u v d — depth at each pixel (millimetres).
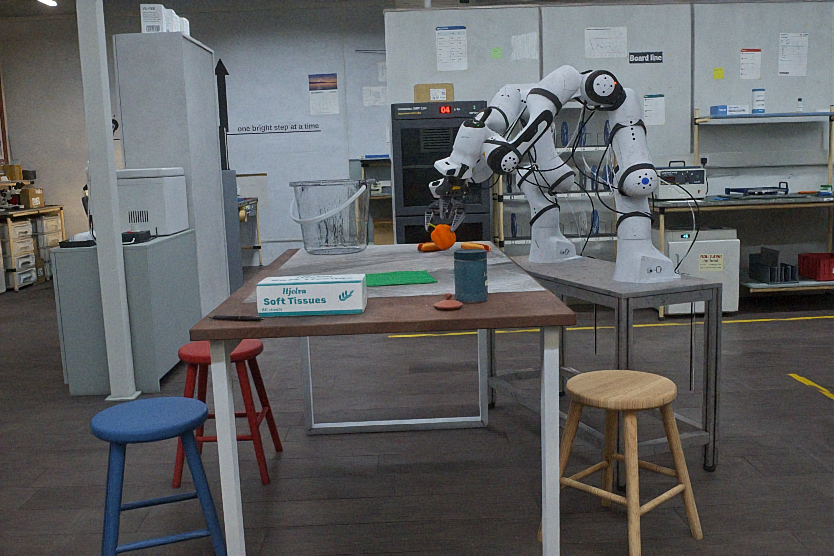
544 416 1679
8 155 8228
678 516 2287
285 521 2357
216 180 5218
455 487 2561
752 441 2850
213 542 1959
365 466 2768
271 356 4424
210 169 5060
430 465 2756
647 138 5480
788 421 3041
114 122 8248
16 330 5421
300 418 3321
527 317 1612
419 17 5323
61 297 3696
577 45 5377
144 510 2462
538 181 3089
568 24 5355
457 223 2657
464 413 3308
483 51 5366
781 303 5368
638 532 1954
